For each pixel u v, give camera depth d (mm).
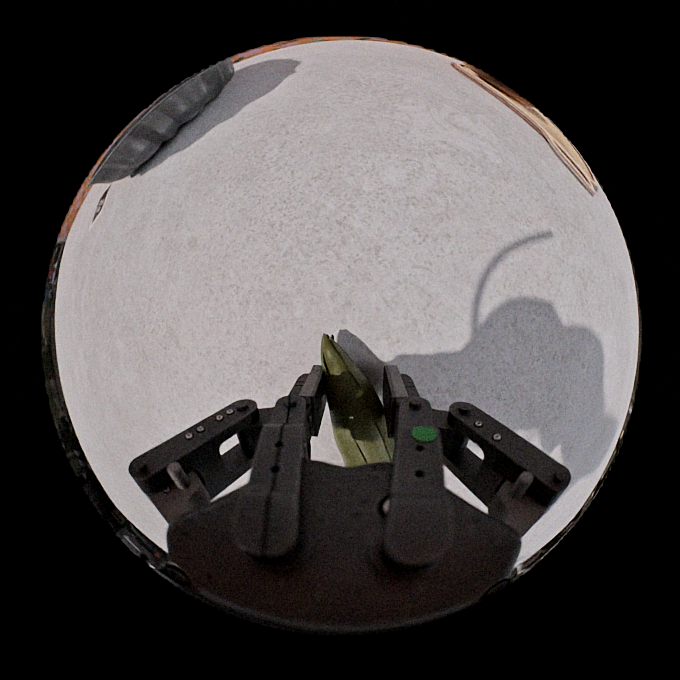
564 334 113
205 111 119
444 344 125
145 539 779
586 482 113
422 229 119
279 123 118
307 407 90
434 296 123
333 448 140
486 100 87
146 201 137
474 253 117
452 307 123
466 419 67
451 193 114
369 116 111
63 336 208
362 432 104
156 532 233
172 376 149
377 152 116
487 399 126
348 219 123
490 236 114
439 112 103
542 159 93
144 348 151
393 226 121
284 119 117
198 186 130
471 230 116
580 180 79
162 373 150
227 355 140
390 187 118
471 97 91
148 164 133
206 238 134
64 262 201
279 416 75
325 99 111
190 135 125
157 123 68
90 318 165
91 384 180
